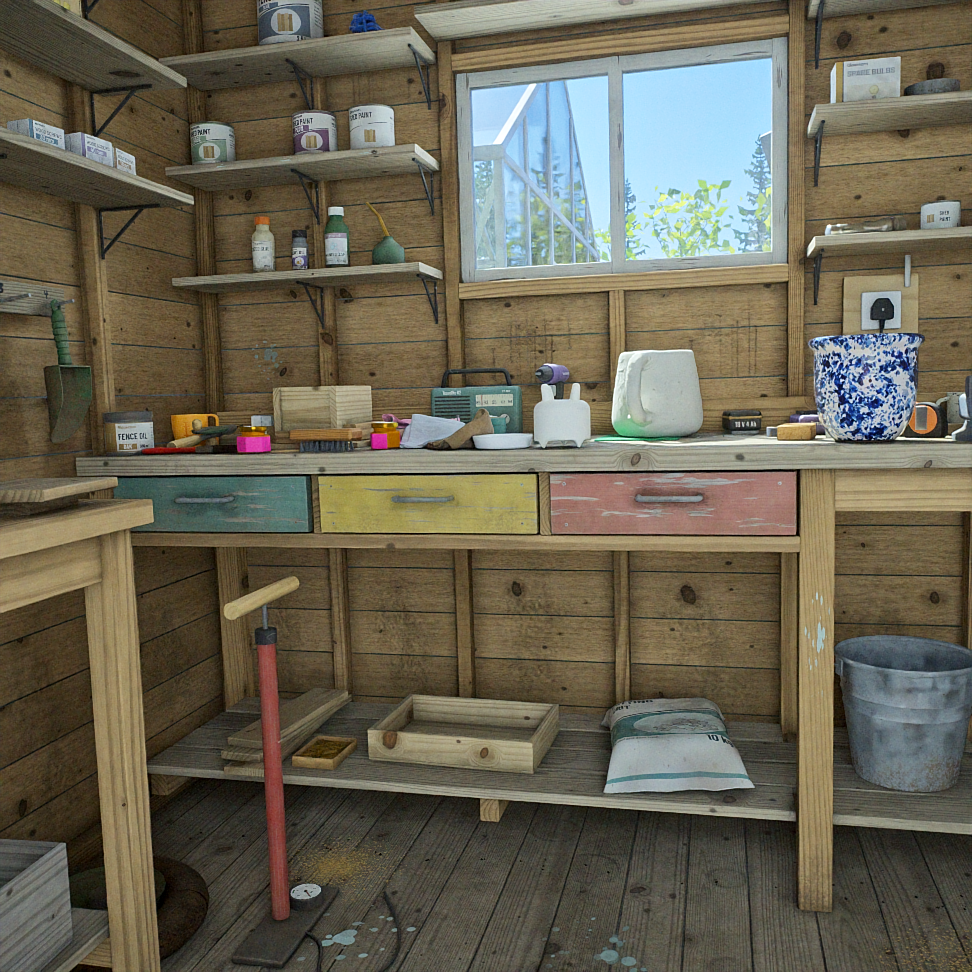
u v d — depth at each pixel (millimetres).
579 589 2471
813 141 2227
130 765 1383
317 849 2088
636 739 1970
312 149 2313
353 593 2623
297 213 2546
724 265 2289
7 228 1895
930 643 2048
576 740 2212
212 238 2596
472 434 1879
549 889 1891
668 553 2407
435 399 2326
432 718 2351
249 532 1988
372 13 2442
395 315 2511
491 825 2178
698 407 2054
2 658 1875
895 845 2028
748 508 1715
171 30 2470
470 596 2514
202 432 2192
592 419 2352
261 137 2548
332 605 2593
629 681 2421
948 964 1610
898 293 2151
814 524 1713
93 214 2086
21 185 1856
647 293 2352
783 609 2246
